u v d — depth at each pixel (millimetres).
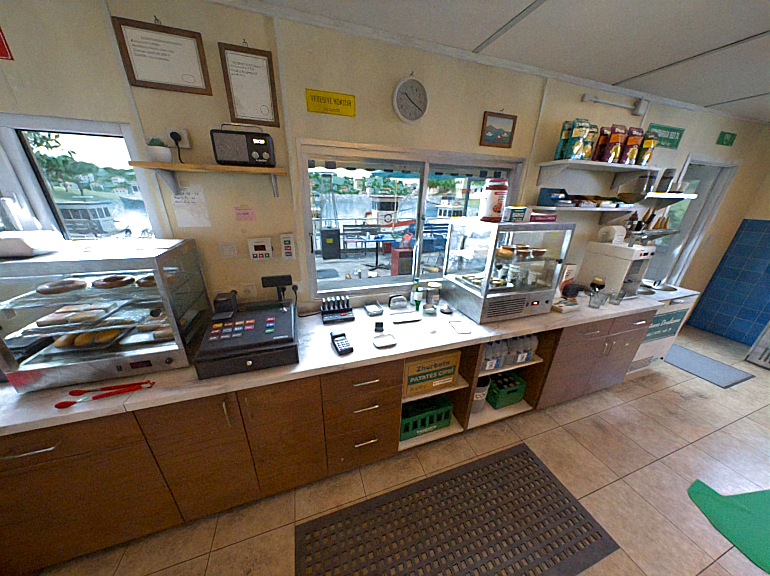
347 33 1202
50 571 1135
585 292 2121
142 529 1168
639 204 2326
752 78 1615
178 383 1015
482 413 1876
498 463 1631
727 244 3123
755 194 2909
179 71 1066
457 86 1450
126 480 1052
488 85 1503
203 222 1294
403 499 1435
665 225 2352
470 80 1461
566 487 1513
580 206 1806
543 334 1787
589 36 1238
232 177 1266
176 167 1032
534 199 1920
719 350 2959
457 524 1323
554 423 1944
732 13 1067
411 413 1778
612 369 2097
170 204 1226
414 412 1787
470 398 1645
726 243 3106
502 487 1497
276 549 1221
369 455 1497
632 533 1311
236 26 1078
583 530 1310
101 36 972
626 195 2114
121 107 1057
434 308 1697
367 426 1401
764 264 2913
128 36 987
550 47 1336
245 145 1130
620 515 1385
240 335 1104
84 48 969
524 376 1983
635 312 1833
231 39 1088
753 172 2732
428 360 1459
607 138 1752
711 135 2299
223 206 1298
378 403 1363
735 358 2813
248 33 1098
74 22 939
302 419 1235
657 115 2008
